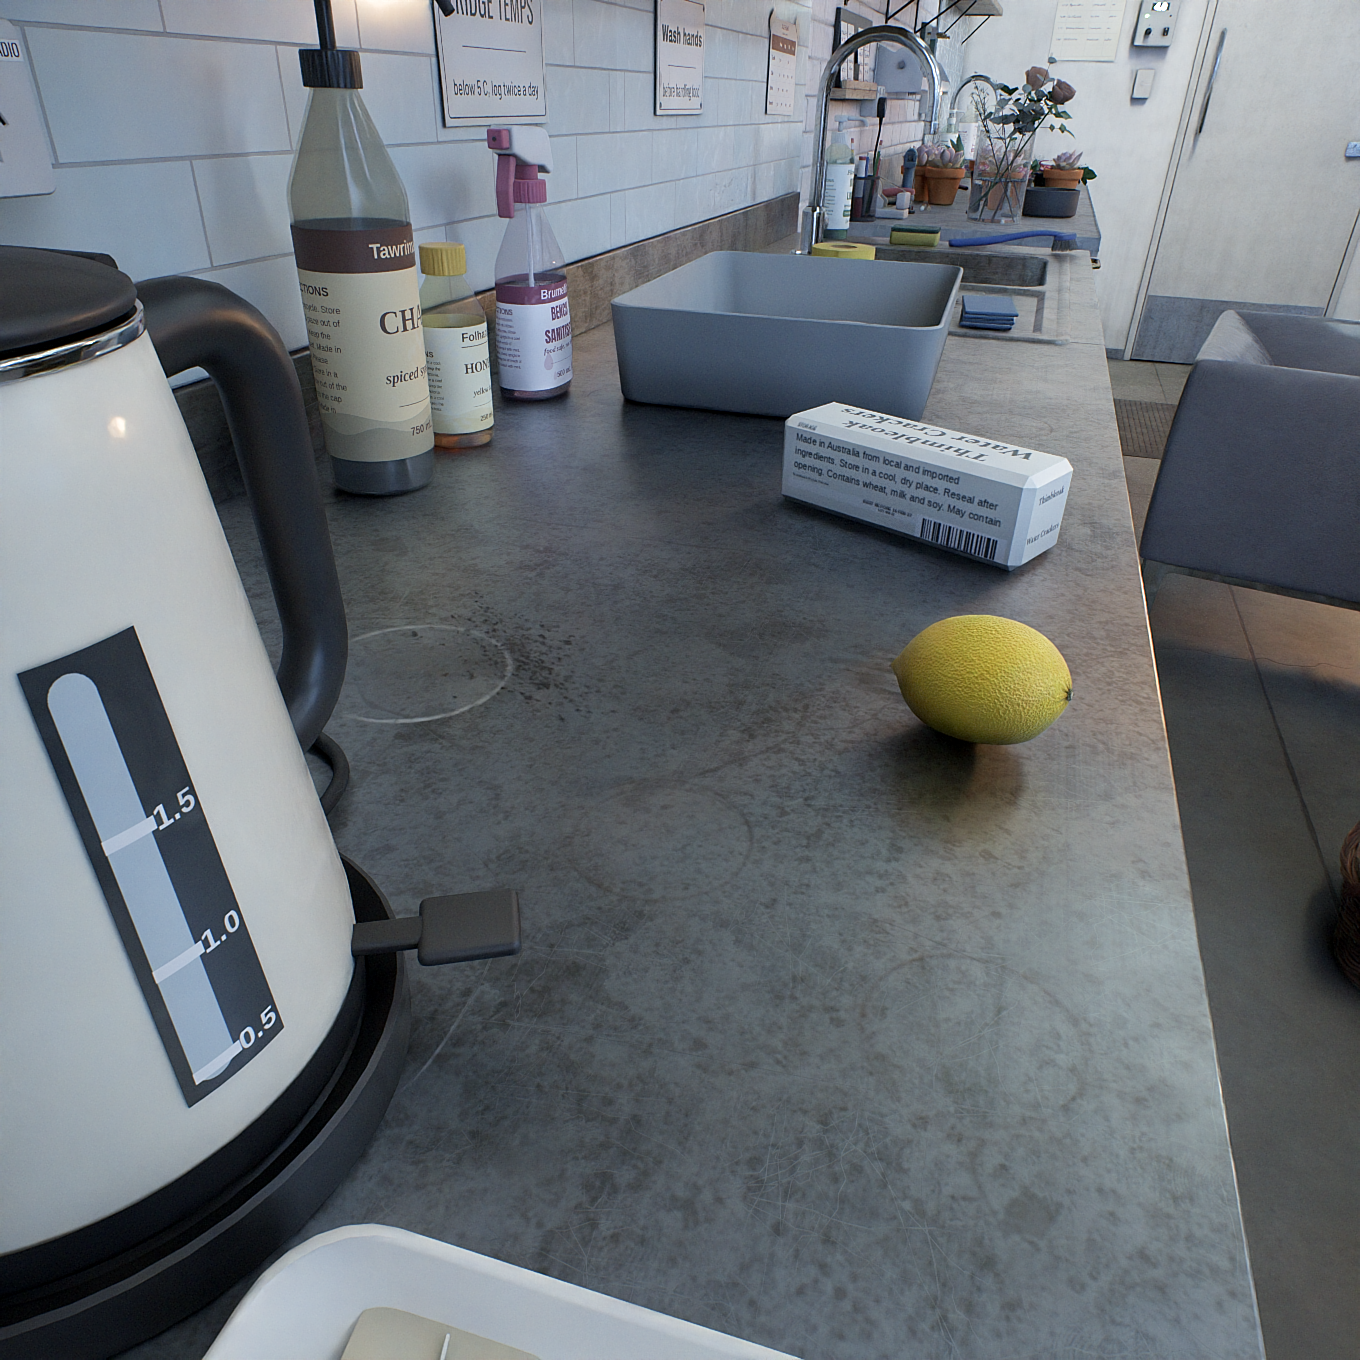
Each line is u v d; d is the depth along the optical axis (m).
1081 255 1.962
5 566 0.174
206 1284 0.236
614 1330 0.222
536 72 1.006
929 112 1.680
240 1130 0.244
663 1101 0.291
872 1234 0.259
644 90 1.277
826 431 0.679
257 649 0.245
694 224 1.555
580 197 1.158
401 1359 0.222
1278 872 1.754
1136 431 4.086
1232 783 1.982
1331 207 4.700
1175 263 5.004
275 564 0.332
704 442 0.846
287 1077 0.254
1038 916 0.361
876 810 0.413
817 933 0.351
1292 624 2.604
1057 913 0.363
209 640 0.218
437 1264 0.232
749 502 0.723
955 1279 0.249
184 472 0.215
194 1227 0.238
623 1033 0.312
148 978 0.213
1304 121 4.582
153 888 0.209
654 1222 0.260
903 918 0.359
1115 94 4.764
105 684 0.192
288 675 0.349
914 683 0.445
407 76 0.816
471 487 0.737
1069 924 0.358
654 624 0.553
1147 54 4.654
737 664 0.516
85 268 0.204
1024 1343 0.237
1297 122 4.591
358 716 0.465
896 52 2.747
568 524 0.678
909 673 0.448
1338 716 2.212
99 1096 0.213
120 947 0.207
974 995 0.329
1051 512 0.626
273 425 0.306
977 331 1.272
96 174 0.567
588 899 0.363
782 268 1.215
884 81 2.789
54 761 0.188
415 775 0.426
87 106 0.554
